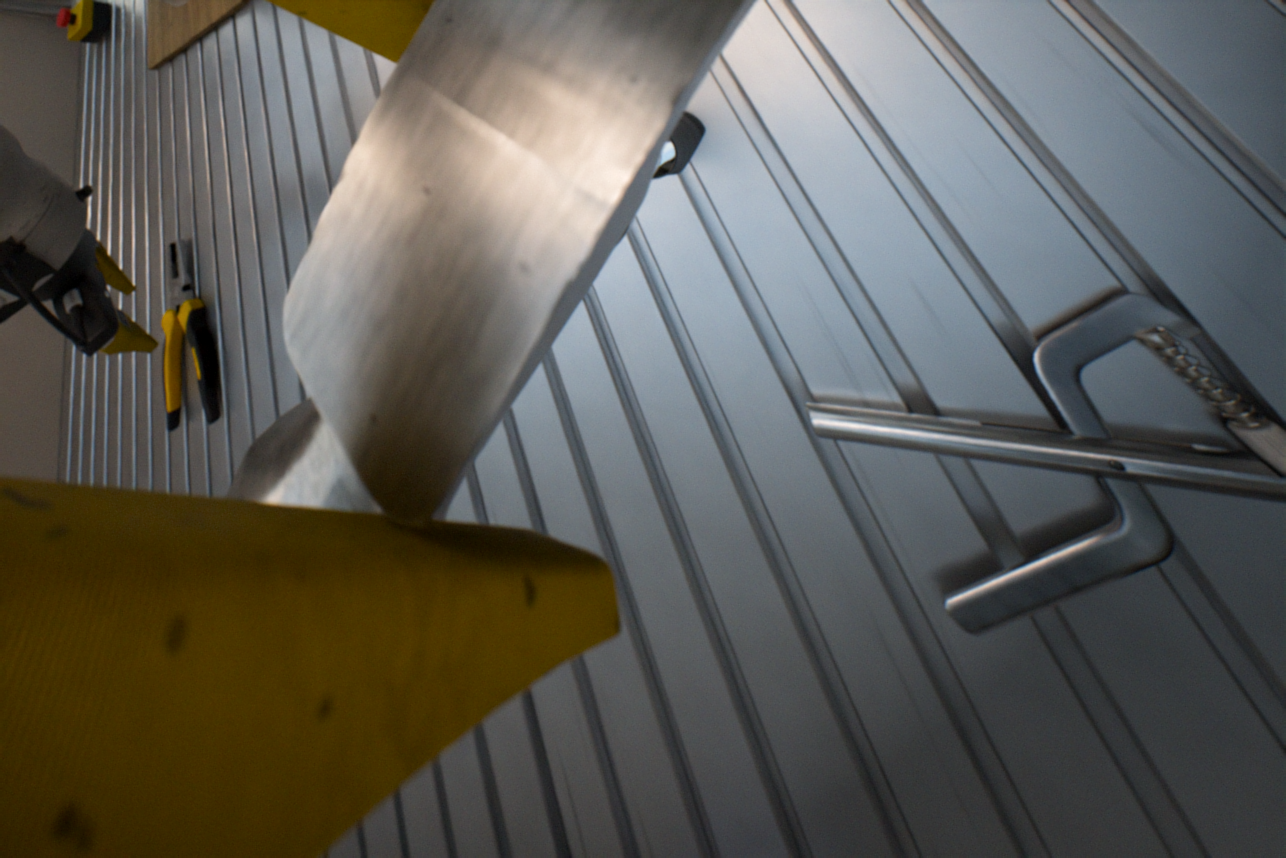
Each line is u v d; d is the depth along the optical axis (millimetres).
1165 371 169
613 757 243
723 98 268
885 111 226
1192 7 180
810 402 231
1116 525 165
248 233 515
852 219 226
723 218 257
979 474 190
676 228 270
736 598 226
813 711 205
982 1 213
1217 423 162
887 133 224
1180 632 159
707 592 241
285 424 58
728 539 232
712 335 251
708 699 226
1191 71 177
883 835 188
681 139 164
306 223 465
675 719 231
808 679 207
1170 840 158
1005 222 198
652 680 245
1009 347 198
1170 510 164
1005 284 195
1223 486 153
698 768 223
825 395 221
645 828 231
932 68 219
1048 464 174
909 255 213
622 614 252
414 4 57
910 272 211
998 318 201
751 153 255
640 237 290
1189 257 170
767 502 226
